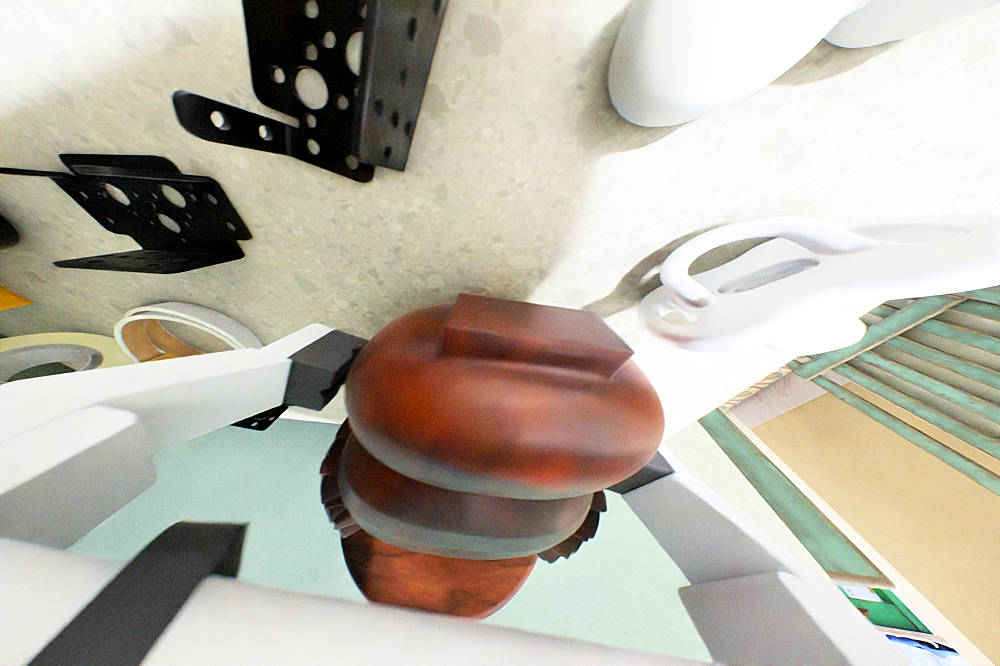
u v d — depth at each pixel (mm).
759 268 56
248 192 71
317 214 73
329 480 66
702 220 62
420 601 77
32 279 112
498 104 51
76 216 84
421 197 66
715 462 191
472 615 76
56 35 51
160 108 58
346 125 55
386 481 54
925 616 688
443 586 81
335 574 135
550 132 53
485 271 80
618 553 142
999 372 536
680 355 98
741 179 55
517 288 84
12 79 58
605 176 58
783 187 55
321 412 190
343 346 51
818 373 817
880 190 54
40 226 89
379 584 79
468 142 56
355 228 75
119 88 57
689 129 50
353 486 57
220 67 52
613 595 127
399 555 86
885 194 54
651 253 70
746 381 105
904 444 747
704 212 61
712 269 66
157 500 168
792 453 1015
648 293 79
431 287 88
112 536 151
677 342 56
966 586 634
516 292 85
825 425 924
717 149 52
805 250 53
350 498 58
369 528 60
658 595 127
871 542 792
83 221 85
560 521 55
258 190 70
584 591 128
